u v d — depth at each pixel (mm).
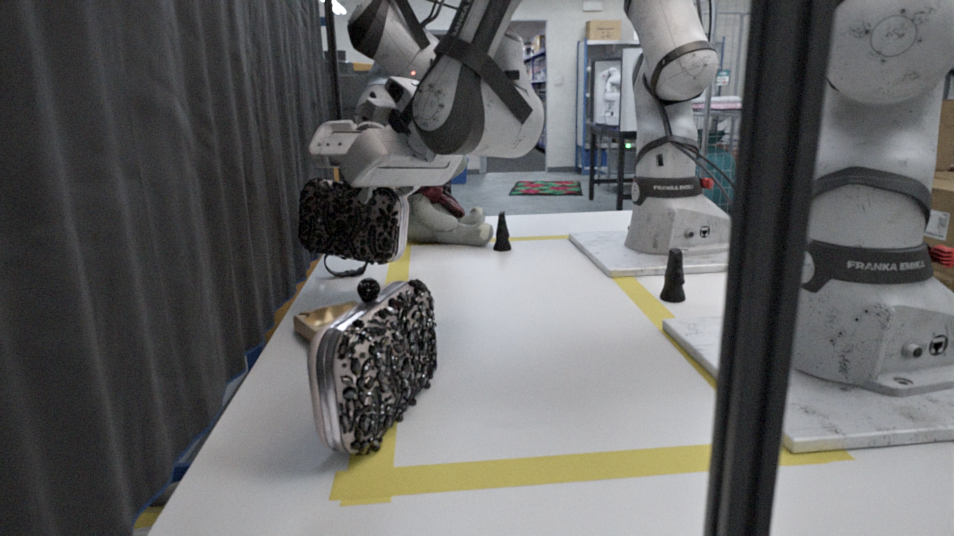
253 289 771
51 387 367
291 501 484
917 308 605
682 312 882
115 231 442
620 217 1566
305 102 1160
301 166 1144
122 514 420
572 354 747
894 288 605
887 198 584
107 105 443
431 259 1197
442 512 467
